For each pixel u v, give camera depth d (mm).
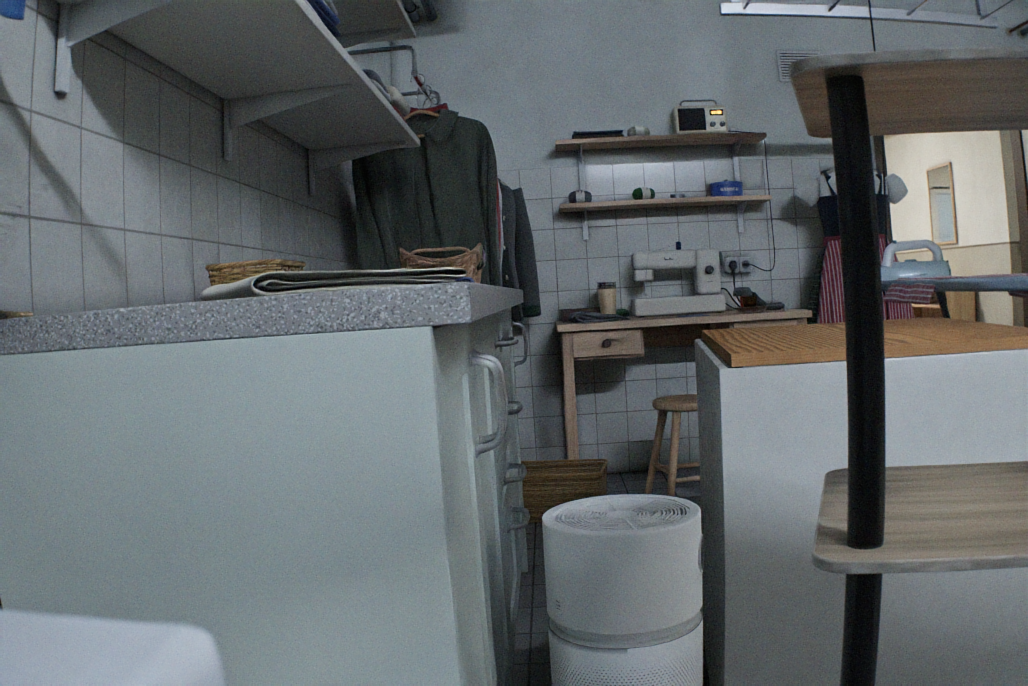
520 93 4107
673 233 4138
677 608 1190
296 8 1265
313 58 1561
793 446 1320
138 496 830
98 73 1202
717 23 4077
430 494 826
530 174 4129
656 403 3332
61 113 1092
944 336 1376
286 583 833
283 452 826
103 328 820
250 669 839
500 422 1194
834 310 3659
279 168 2226
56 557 835
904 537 564
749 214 4130
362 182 2841
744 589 1344
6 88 938
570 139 3918
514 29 4089
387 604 833
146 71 1386
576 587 1194
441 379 876
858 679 555
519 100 4109
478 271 2443
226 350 820
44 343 822
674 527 1181
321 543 830
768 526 1333
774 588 1337
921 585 1305
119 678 93
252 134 2000
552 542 1226
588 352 3643
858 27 4068
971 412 1278
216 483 828
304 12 1292
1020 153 4157
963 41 4063
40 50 1018
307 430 824
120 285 1295
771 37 4078
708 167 4119
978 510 602
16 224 980
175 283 1525
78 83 1139
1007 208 5790
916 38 4067
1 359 823
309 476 827
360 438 824
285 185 2280
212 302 818
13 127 963
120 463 828
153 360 822
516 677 1934
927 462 1293
